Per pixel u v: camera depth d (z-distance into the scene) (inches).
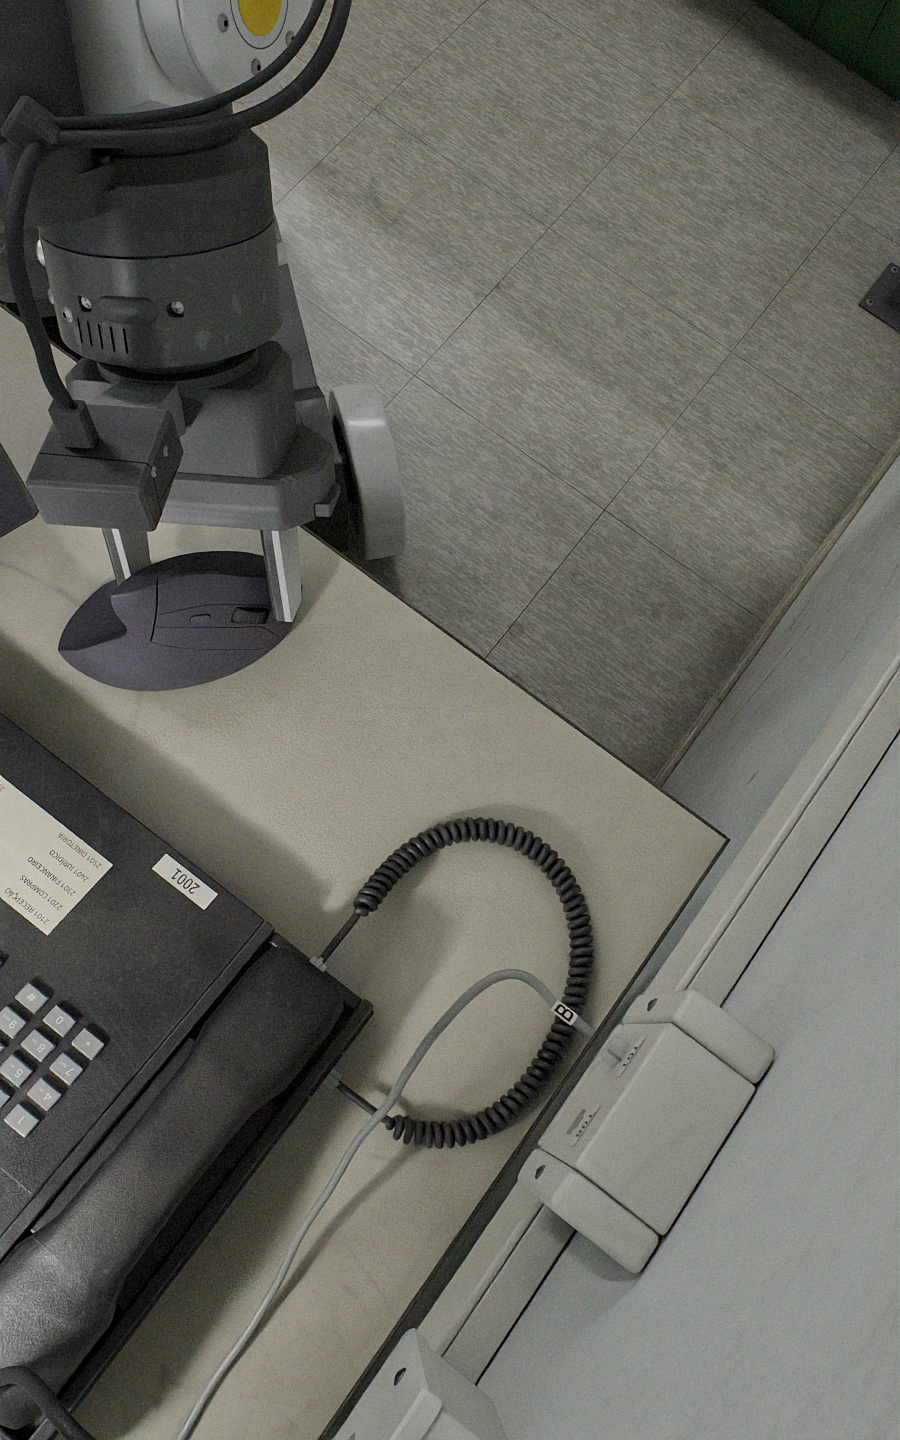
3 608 22.75
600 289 60.82
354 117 62.71
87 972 19.50
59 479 15.75
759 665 48.13
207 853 21.69
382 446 48.32
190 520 19.45
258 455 18.62
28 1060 18.78
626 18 66.46
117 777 21.97
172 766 22.12
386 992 21.23
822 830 19.40
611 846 22.41
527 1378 14.87
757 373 60.14
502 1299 16.87
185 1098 17.95
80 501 15.93
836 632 34.89
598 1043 25.23
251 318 17.36
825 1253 10.20
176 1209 18.46
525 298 60.25
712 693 54.65
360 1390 23.07
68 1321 16.64
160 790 21.97
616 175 63.10
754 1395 9.66
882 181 64.59
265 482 18.84
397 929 21.59
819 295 61.93
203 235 16.15
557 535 56.38
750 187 63.66
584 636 54.94
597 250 61.54
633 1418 11.38
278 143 61.77
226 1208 18.83
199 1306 19.46
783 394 59.90
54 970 19.42
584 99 64.46
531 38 65.41
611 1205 13.83
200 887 20.41
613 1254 13.69
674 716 54.15
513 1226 17.33
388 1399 14.16
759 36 66.93
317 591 23.43
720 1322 11.11
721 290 61.47
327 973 20.47
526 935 21.76
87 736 22.15
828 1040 13.49
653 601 55.79
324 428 47.68
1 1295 16.67
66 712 22.25
